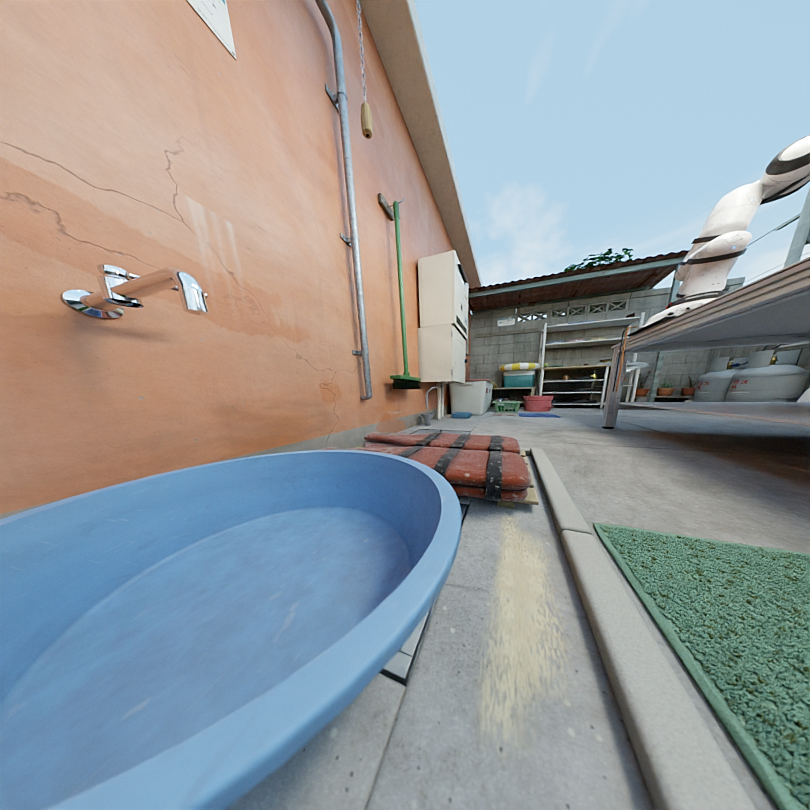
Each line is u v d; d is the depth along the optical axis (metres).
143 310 0.373
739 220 0.738
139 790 0.066
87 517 0.257
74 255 0.312
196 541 0.338
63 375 0.309
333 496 0.438
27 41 0.275
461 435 0.750
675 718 0.137
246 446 0.533
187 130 0.411
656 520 0.383
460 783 0.129
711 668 0.176
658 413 2.044
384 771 0.133
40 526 0.225
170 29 0.384
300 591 0.253
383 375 1.097
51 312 0.299
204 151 0.434
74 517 0.248
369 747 0.142
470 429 1.338
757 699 0.158
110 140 0.335
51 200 0.295
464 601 0.241
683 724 0.135
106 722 0.153
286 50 0.571
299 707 0.082
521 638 0.203
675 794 0.112
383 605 0.122
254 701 0.084
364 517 0.402
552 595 0.246
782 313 0.686
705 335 0.957
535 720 0.153
